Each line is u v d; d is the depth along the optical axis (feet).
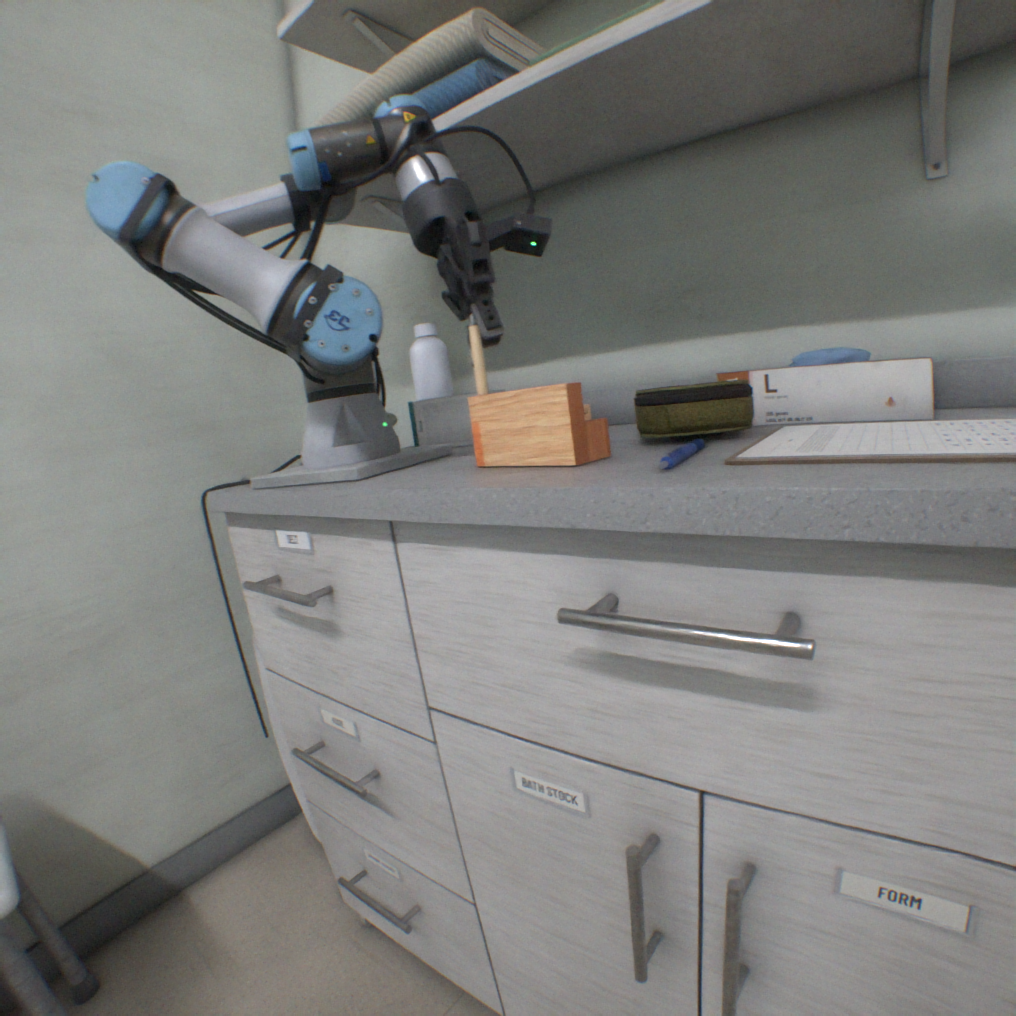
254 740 4.068
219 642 3.863
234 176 3.731
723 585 1.160
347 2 2.377
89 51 2.884
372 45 2.761
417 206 1.687
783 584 1.081
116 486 3.258
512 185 2.827
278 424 4.225
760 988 1.348
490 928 2.106
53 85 2.761
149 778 3.391
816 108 2.076
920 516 0.843
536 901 1.854
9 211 2.649
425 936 2.518
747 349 2.569
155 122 3.221
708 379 2.623
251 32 3.680
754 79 1.840
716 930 1.393
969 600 0.872
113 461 3.236
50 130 2.766
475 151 2.328
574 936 1.782
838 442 1.333
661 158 2.545
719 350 2.651
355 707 2.230
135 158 3.151
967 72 1.746
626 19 1.648
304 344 1.701
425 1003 2.626
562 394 1.530
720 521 1.064
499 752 1.741
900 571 0.938
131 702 3.325
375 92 2.215
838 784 1.095
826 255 2.240
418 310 3.762
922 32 1.556
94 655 3.143
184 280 1.869
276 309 1.686
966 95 1.765
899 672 0.974
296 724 2.668
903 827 1.023
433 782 2.027
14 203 2.663
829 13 1.455
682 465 1.357
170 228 1.525
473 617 1.648
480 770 1.827
